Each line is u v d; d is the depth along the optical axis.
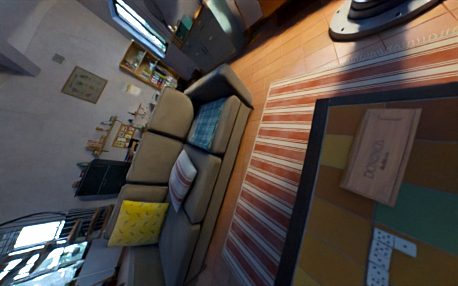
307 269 0.243
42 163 1.982
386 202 0.176
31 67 1.684
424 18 0.463
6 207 1.759
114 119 2.552
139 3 1.736
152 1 1.609
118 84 2.641
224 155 0.798
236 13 1.508
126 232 0.721
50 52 1.880
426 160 0.181
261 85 1.136
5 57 1.377
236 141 0.875
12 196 1.790
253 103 1.137
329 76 0.687
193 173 0.666
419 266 0.157
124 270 2.612
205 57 2.026
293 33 1.039
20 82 1.715
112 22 2.266
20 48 1.667
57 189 2.153
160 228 0.840
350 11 0.642
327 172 0.276
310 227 0.264
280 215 0.643
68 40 2.001
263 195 0.758
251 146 0.980
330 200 0.255
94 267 2.726
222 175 0.806
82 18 2.077
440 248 0.151
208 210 0.747
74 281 2.513
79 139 2.296
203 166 0.715
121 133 2.816
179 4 1.597
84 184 2.215
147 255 0.771
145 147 0.863
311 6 0.980
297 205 0.299
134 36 2.491
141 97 3.040
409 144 0.177
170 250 0.682
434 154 0.177
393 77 0.481
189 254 0.635
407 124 0.185
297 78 0.855
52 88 1.954
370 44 0.582
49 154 2.030
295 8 1.132
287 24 1.144
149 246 0.839
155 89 3.270
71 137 2.209
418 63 0.439
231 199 0.948
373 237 0.195
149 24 2.073
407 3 0.490
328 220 0.246
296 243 0.273
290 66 0.943
